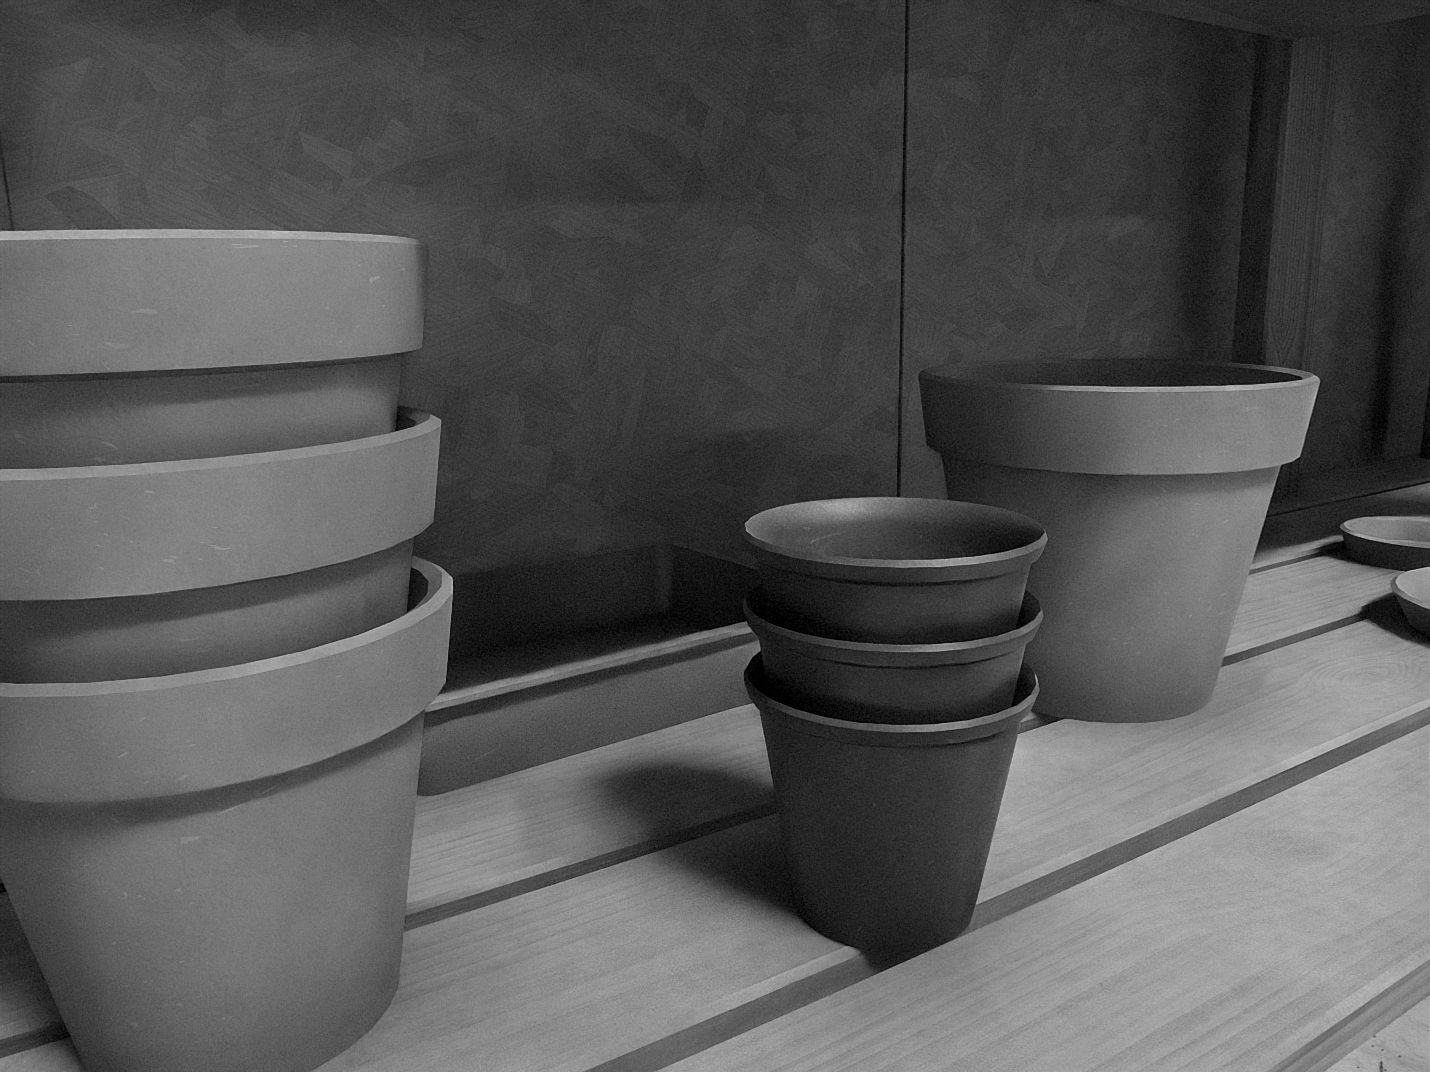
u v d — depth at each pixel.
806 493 0.952
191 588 0.255
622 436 0.846
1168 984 0.351
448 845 0.450
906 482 1.013
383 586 0.306
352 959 0.319
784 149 0.876
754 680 0.384
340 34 0.685
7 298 0.231
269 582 0.271
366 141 0.706
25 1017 0.343
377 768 0.308
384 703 0.295
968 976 0.358
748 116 0.853
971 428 0.543
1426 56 1.359
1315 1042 0.329
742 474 0.912
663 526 0.880
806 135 0.885
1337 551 0.935
